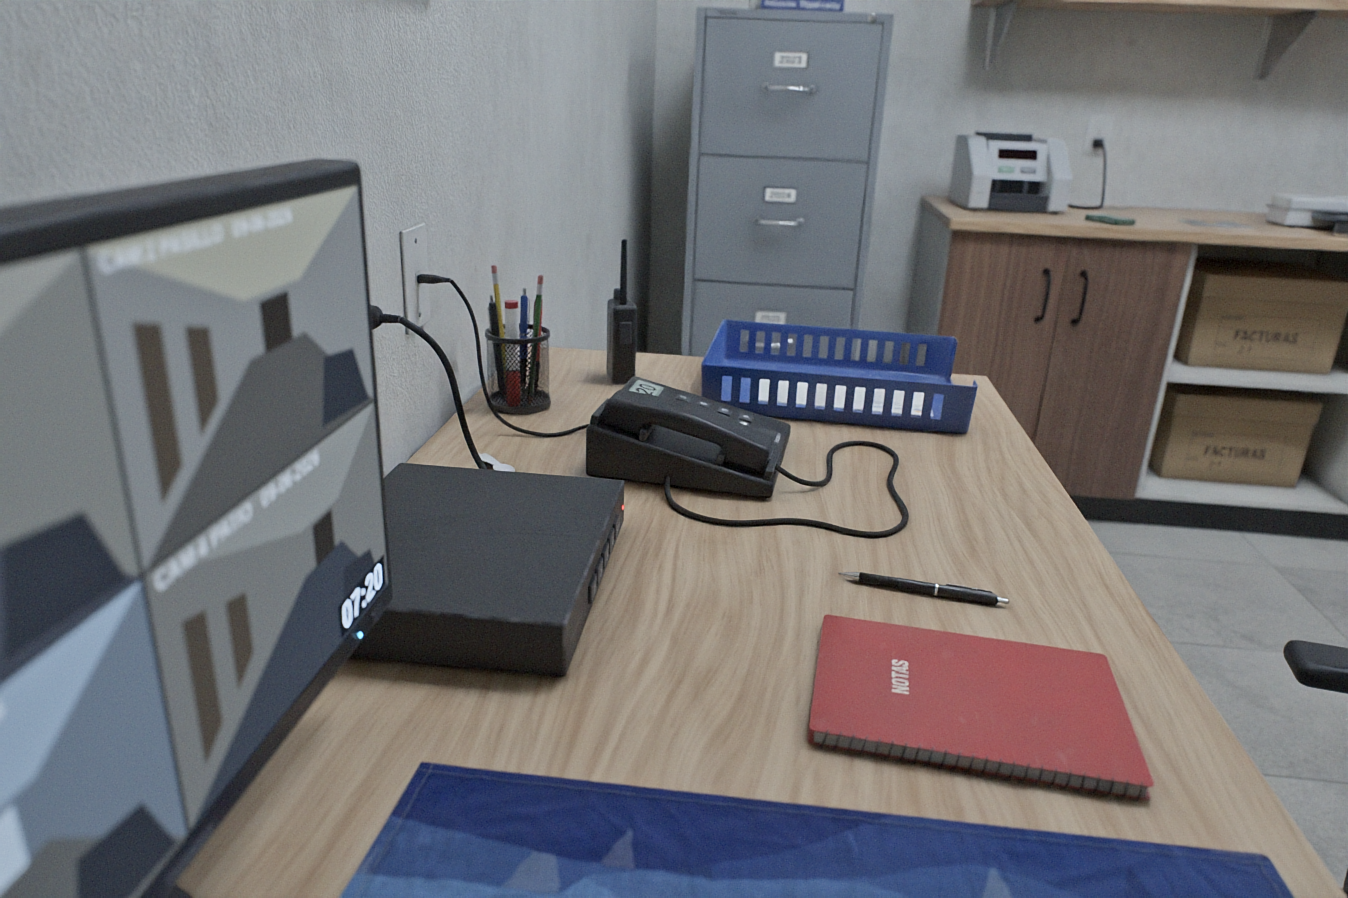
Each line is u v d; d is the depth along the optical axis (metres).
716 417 0.996
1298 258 2.912
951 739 0.612
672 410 0.984
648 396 1.012
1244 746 1.830
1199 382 2.582
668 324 3.221
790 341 2.549
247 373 0.425
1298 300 2.577
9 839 0.306
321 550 0.512
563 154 1.778
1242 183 2.875
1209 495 2.690
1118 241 2.447
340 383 0.520
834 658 0.693
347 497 0.540
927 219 2.885
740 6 2.854
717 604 0.782
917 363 2.868
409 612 0.665
